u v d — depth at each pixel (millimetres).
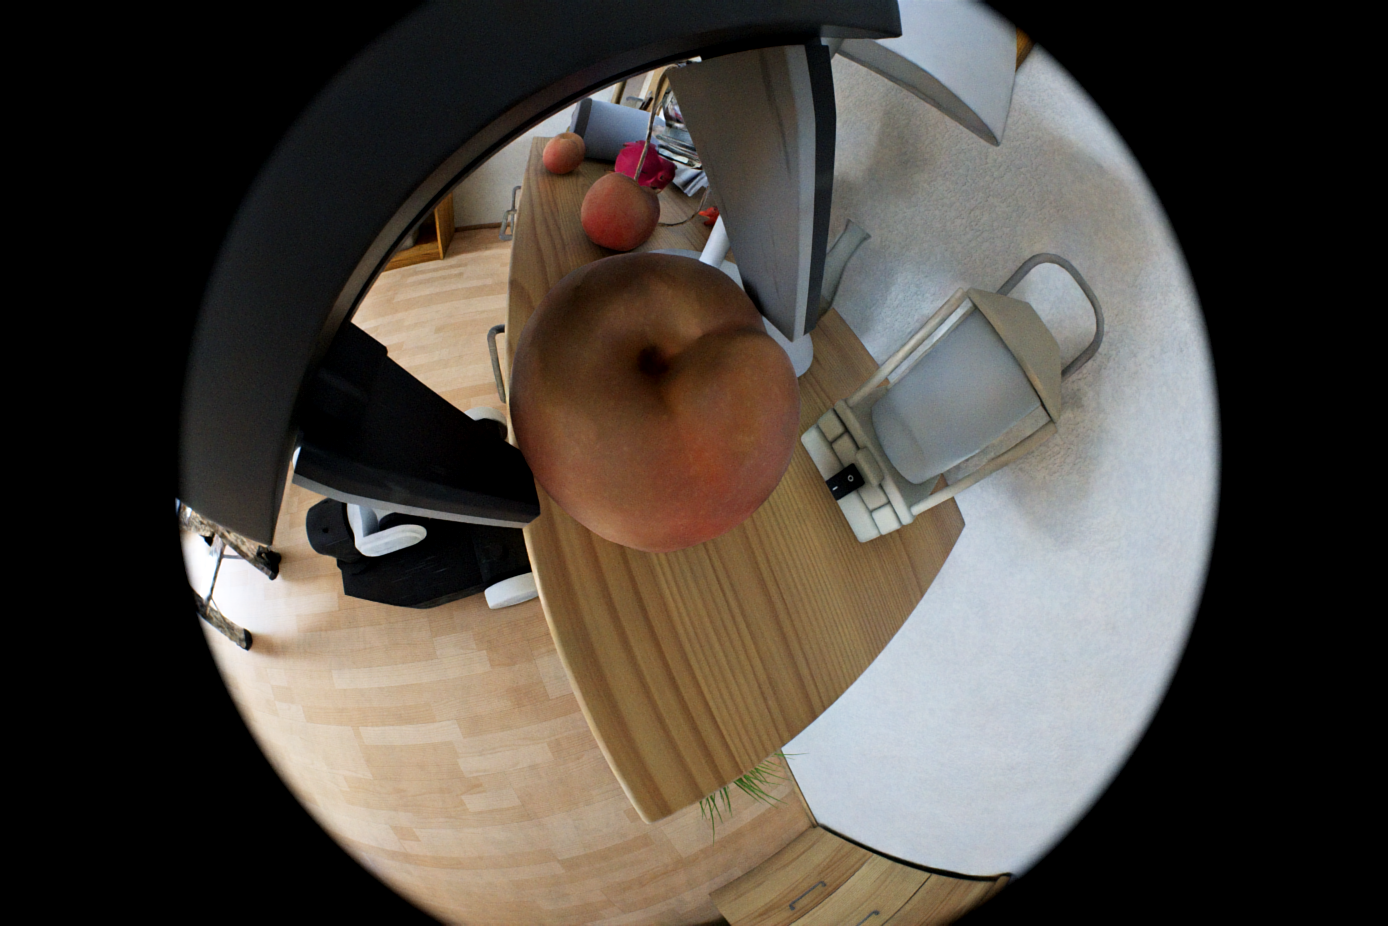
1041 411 186
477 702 539
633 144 319
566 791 487
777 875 343
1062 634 143
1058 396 74
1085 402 135
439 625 601
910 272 290
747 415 53
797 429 67
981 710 223
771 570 161
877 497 173
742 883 339
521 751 512
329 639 355
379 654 449
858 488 184
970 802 161
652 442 52
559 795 471
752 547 164
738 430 53
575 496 56
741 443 54
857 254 348
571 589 120
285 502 408
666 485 54
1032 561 200
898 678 374
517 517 66
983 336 105
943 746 264
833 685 136
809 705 126
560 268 222
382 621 505
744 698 120
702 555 151
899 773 331
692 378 54
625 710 100
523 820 370
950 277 246
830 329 353
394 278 1044
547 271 214
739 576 152
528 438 55
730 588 147
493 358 291
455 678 546
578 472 53
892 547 207
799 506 190
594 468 52
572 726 618
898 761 341
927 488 178
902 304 315
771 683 127
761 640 138
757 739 109
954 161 171
